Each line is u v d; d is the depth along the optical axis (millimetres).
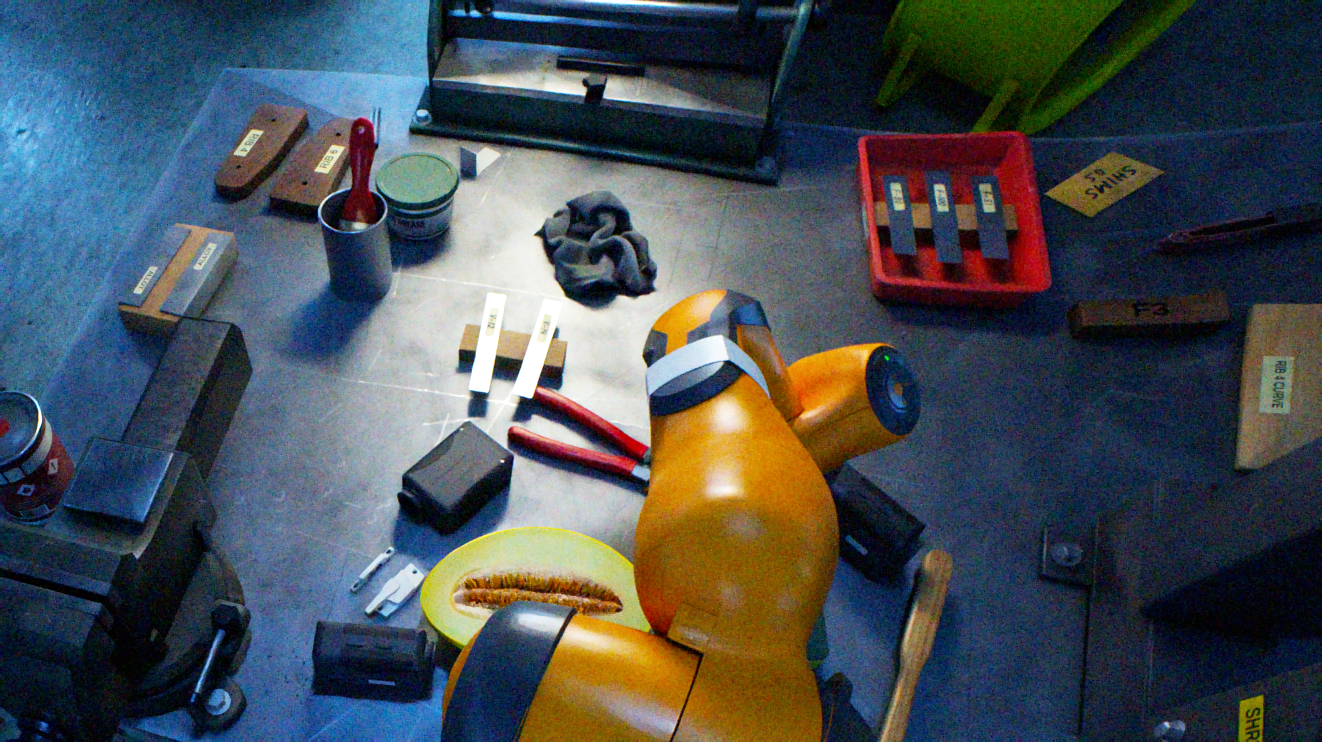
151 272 1183
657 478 466
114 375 1194
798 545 364
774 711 360
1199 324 808
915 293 906
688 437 475
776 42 955
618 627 412
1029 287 849
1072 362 846
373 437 1057
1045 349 860
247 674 997
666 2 977
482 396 1037
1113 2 1537
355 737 941
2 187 2715
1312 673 534
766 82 990
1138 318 824
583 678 391
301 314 1149
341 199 1057
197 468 930
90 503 901
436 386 1058
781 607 371
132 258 1266
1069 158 929
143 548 872
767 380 590
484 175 1157
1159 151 902
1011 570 796
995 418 851
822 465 597
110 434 1161
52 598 797
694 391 485
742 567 372
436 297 1104
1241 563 591
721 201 1043
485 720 412
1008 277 896
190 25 2804
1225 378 798
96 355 1216
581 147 1118
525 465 992
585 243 1062
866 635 822
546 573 869
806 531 366
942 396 876
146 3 2927
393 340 1097
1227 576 604
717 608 384
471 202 1145
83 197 2591
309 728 957
